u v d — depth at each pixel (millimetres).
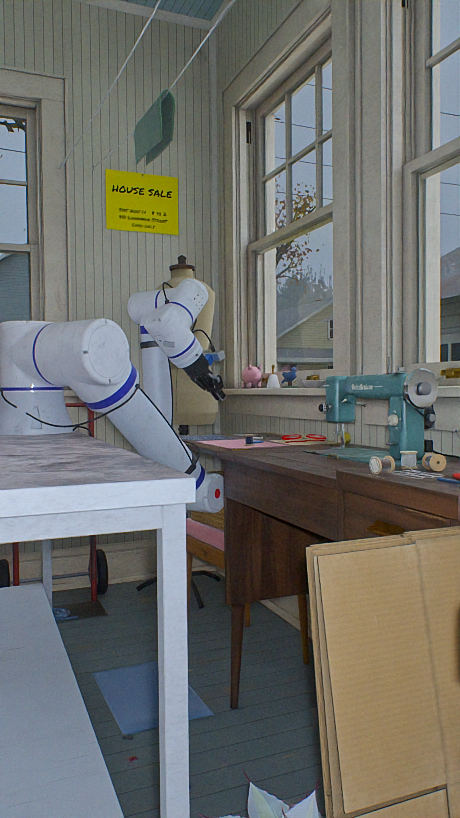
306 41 2393
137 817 1376
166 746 795
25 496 715
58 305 2924
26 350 1559
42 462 971
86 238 2984
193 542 2225
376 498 1133
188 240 3177
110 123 3014
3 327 1605
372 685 812
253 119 2993
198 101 3179
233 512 1831
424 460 1241
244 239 2988
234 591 1839
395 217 1929
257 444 2036
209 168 3210
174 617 794
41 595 2166
